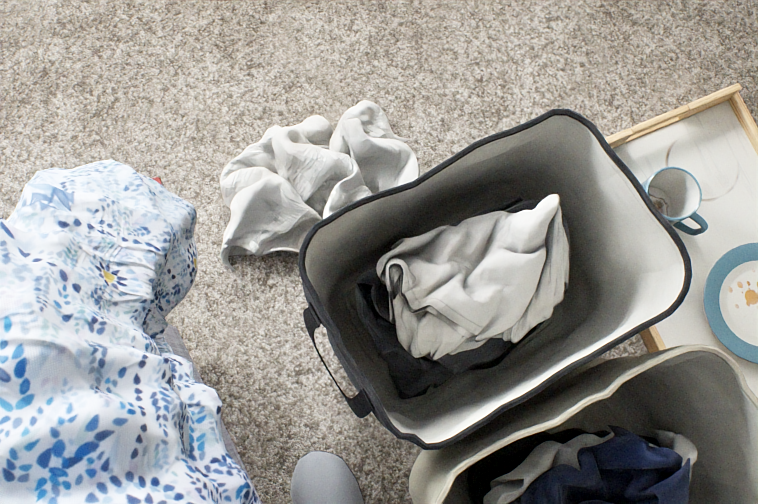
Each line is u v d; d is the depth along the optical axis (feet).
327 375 3.713
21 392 1.746
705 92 4.035
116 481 1.742
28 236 1.983
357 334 3.742
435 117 3.979
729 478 3.137
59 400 1.730
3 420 1.699
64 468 1.716
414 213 3.380
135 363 1.916
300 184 3.742
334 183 3.799
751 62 4.074
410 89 4.007
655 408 3.495
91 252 2.097
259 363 3.717
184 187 3.881
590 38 4.083
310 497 3.420
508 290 2.877
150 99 3.968
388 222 3.313
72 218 2.140
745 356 3.620
